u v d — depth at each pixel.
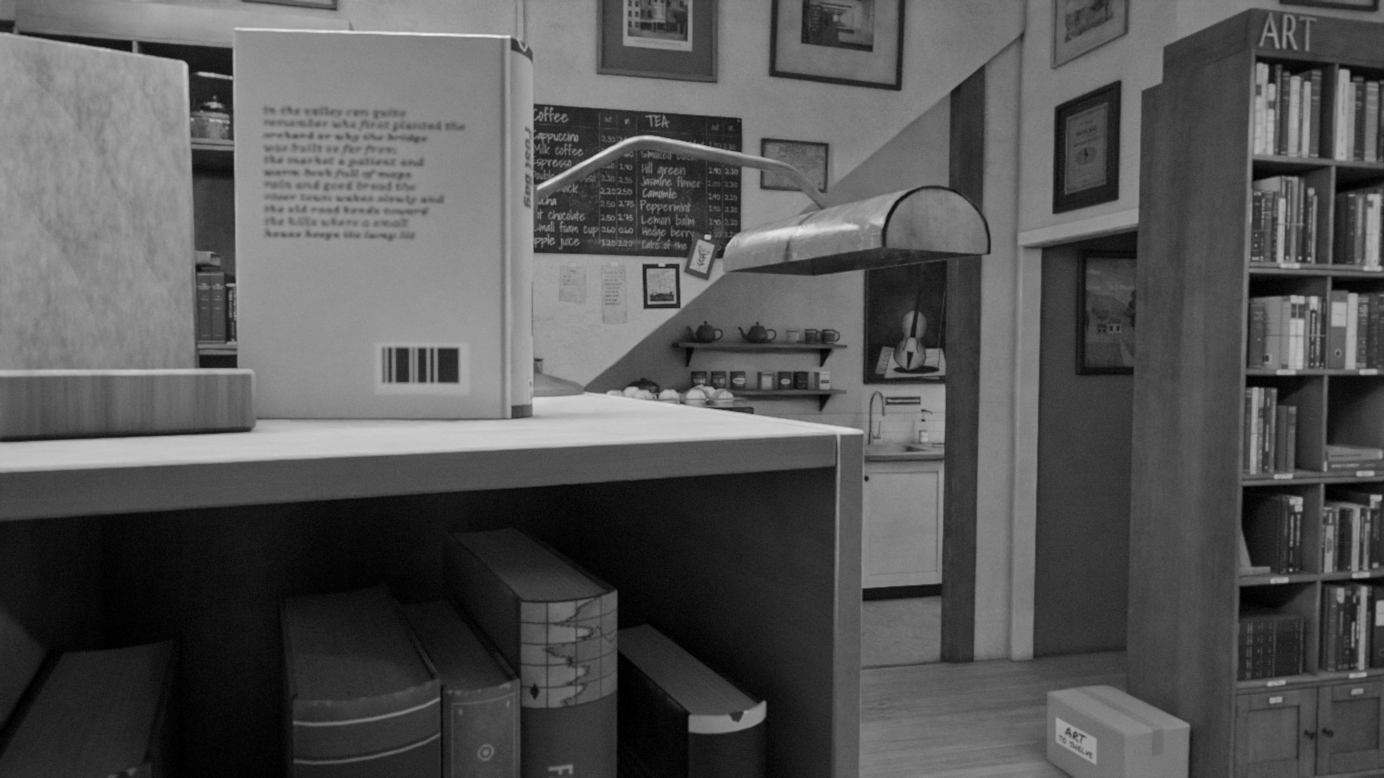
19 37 0.426
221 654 0.607
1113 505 4.475
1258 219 2.878
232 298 3.172
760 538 0.459
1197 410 3.043
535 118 3.729
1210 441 2.989
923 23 4.132
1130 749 2.941
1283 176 2.894
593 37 3.782
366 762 0.323
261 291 0.441
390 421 0.435
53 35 3.001
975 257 4.258
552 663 0.368
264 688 0.620
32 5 2.976
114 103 0.439
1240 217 2.869
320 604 0.449
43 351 0.391
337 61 0.439
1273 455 2.940
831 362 5.824
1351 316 2.976
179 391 0.360
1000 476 4.353
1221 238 2.943
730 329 5.655
